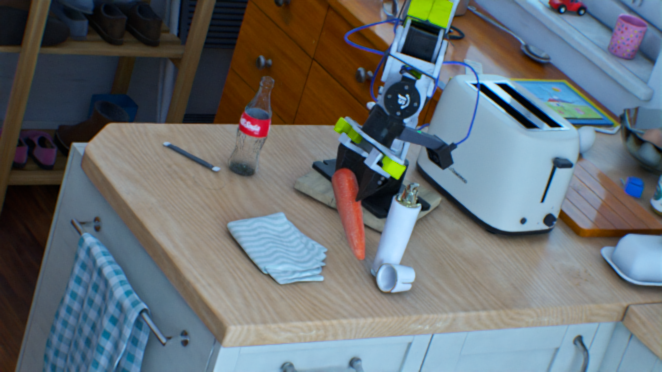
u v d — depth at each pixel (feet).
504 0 14.417
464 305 9.838
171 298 9.589
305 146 11.019
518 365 10.463
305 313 9.290
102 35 15.078
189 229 9.715
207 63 16.823
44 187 16.009
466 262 10.285
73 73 16.159
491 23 14.246
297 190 10.476
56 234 10.684
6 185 14.981
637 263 10.589
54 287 10.715
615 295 10.449
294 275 9.534
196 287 9.221
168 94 15.996
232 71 15.090
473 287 10.047
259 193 10.309
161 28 15.637
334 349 9.646
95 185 10.093
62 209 10.616
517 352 10.399
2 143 14.809
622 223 11.190
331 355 9.659
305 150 10.970
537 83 13.181
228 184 10.298
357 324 9.397
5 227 15.226
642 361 10.493
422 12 9.740
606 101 13.484
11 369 13.471
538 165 10.510
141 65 16.473
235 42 16.252
